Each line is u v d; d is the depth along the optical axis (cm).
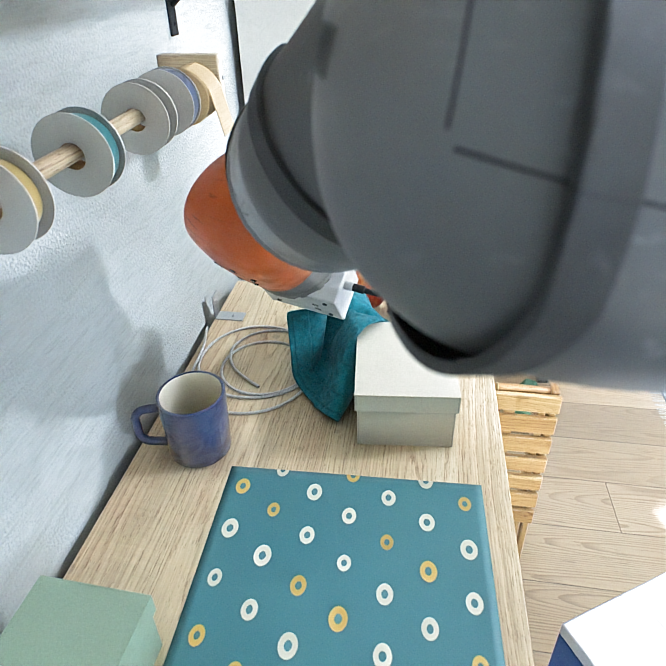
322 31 14.9
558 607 142.6
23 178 38.8
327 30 14.3
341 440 72.6
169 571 57.8
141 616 46.4
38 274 53.7
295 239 31.3
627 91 9.9
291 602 54.7
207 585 56.4
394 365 71.9
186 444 66.5
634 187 10.4
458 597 54.6
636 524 162.3
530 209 11.0
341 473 68.0
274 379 83.3
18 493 52.7
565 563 152.7
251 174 31.0
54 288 56.2
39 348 54.5
